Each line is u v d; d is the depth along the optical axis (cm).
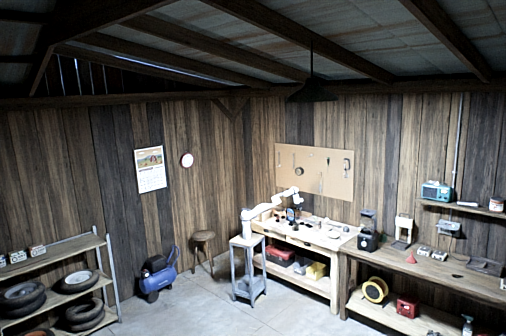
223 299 430.2
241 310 407.9
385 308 368.9
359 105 382.2
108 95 383.4
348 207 417.8
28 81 320.1
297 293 436.4
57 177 360.9
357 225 414.1
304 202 464.1
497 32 216.8
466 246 334.7
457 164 325.6
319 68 367.1
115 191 408.9
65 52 350.5
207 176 509.0
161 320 395.1
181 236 489.3
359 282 428.1
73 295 352.8
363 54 296.7
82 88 371.7
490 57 269.7
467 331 317.9
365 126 382.1
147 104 424.0
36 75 299.6
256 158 510.6
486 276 299.4
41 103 336.9
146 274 425.4
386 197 381.5
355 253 351.0
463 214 330.9
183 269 499.8
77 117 367.4
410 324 342.9
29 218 346.7
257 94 478.0
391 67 332.2
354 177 404.1
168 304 424.5
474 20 201.8
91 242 368.5
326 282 414.1
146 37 308.0
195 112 478.3
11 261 327.2
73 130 366.2
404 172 362.2
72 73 362.7
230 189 547.6
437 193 331.8
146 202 441.1
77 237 382.6
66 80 359.4
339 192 419.7
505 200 304.7
